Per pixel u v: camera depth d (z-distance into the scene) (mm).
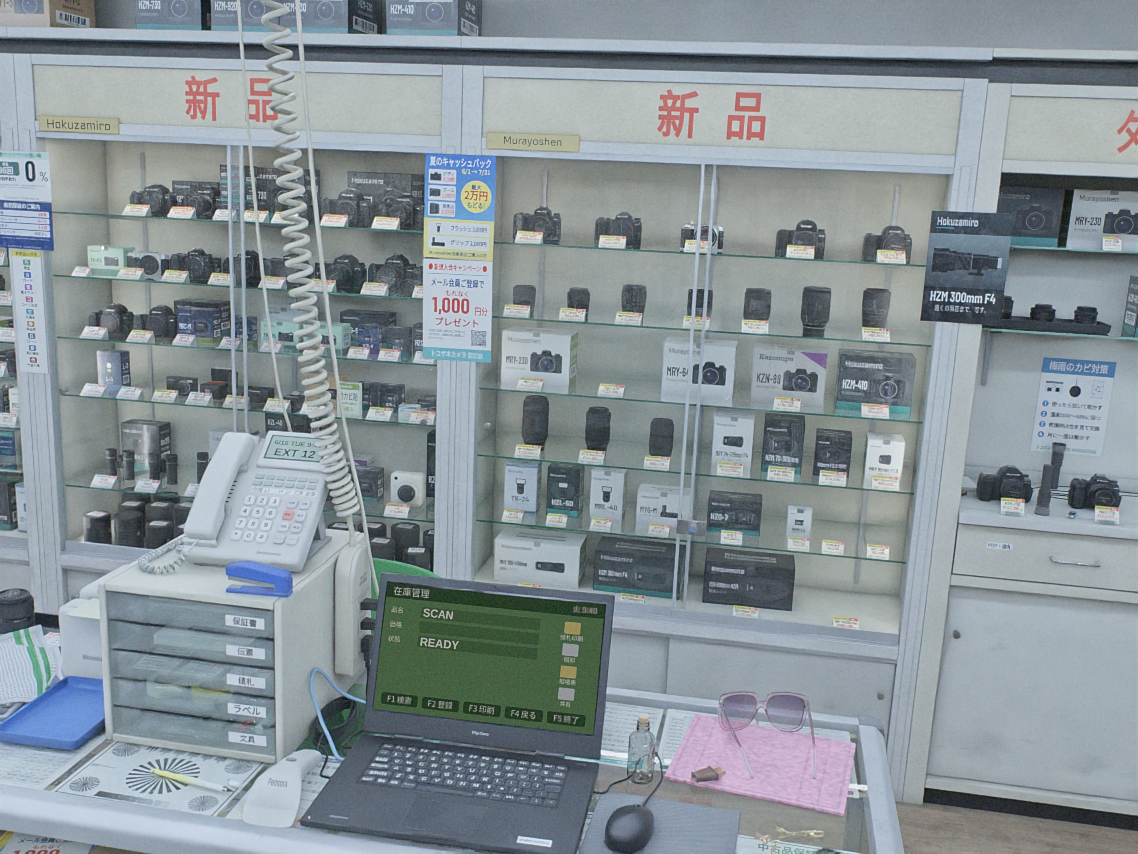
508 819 1505
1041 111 2900
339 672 1814
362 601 1818
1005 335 3433
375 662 1733
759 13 3401
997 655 3236
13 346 4083
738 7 3409
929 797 3357
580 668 1689
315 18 3246
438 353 3331
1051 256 3361
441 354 3330
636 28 3477
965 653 3252
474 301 3277
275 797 1514
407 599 1740
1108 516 3090
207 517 1704
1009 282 3399
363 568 1817
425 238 3266
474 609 1723
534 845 1449
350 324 3597
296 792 1516
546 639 1702
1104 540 3087
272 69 1631
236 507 1757
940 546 3175
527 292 3398
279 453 1814
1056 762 3269
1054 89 2877
